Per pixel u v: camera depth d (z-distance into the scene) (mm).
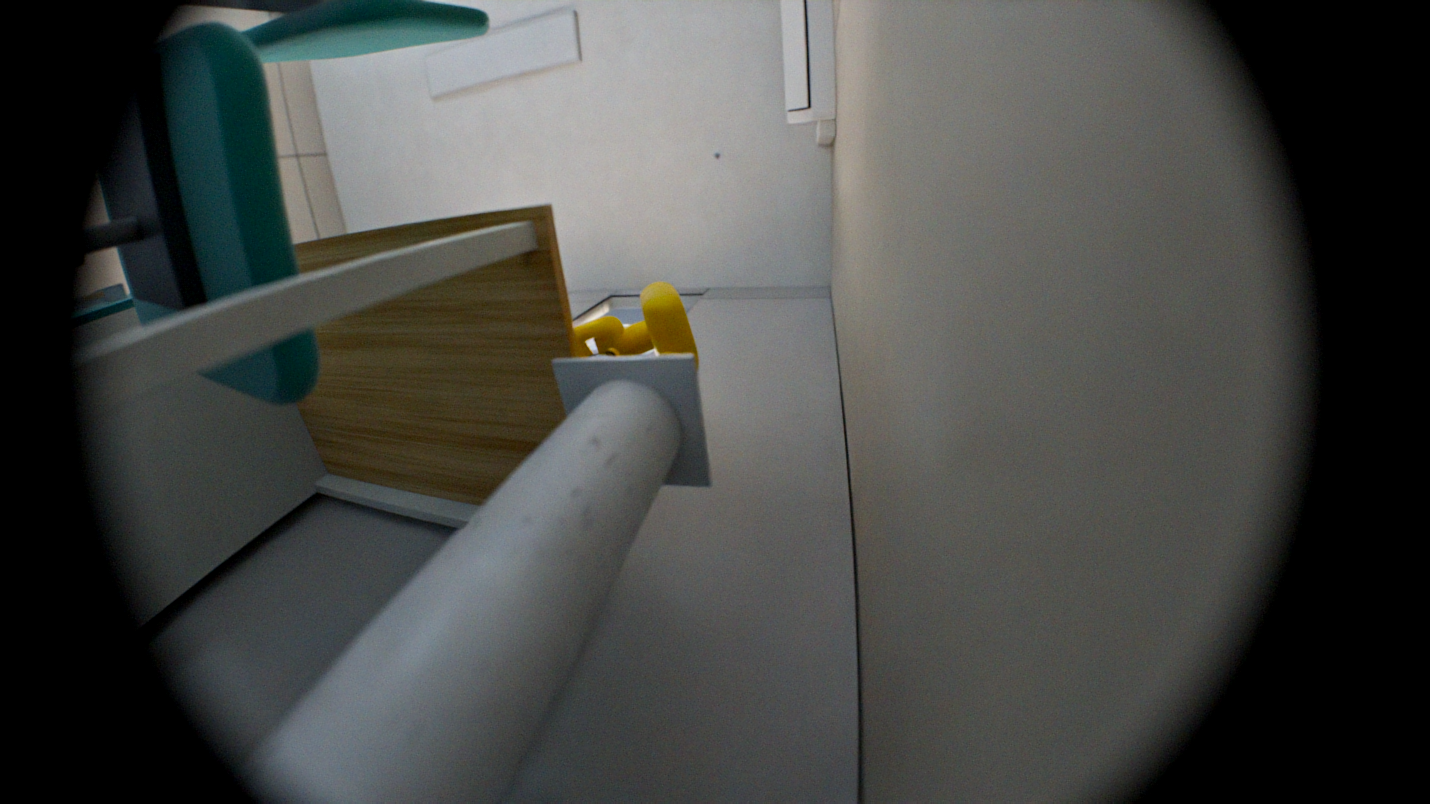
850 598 722
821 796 449
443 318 740
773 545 854
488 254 537
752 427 1269
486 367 759
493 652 276
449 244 473
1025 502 175
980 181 233
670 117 2514
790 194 2533
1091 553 123
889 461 522
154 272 392
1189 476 85
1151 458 99
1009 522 189
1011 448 193
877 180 648
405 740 209
